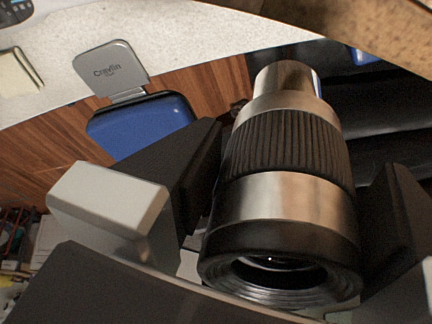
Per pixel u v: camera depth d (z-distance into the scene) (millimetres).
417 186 52
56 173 2119
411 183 52
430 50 101
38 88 331
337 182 56
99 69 316
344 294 55
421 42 98
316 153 58
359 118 558
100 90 348
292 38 292
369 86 574
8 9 188
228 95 1371
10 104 373
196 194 59
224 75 1250
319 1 88
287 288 67
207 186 68
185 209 57
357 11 89
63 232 2635
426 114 513
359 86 580
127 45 291
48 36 275
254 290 69
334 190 54
